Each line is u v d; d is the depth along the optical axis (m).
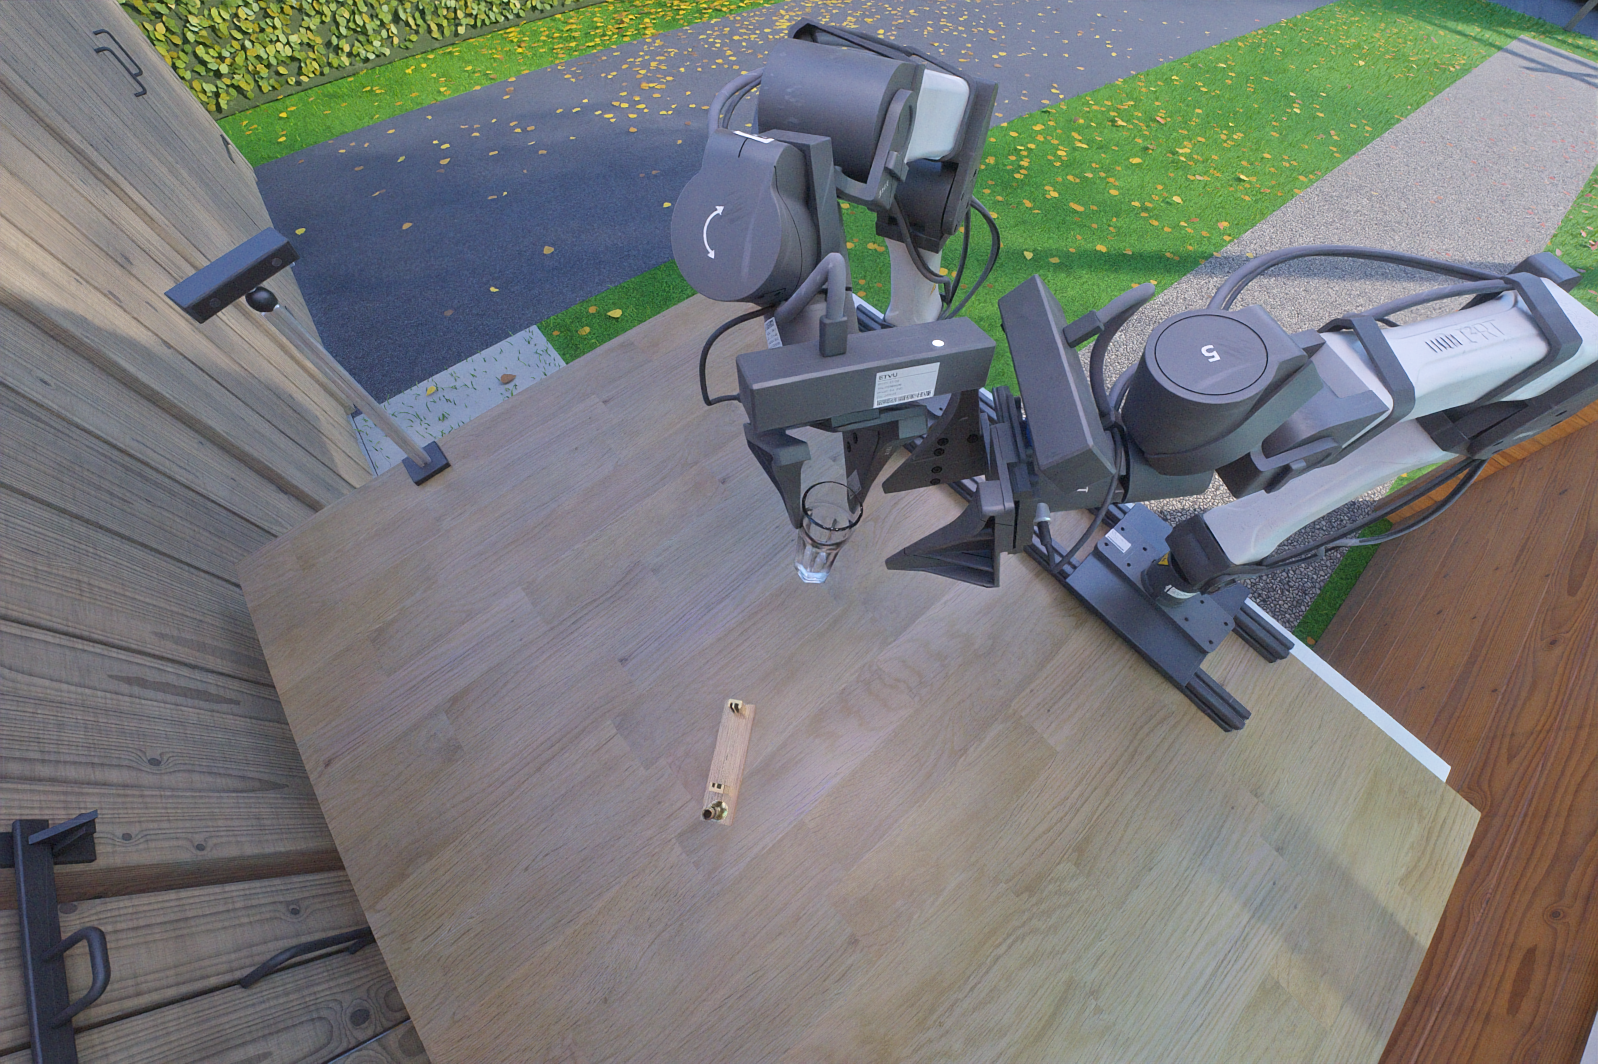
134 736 0.520
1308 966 0.509
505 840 0.564
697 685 0.649
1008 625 0.689
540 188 2.773
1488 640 1.011
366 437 1.959
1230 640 0.680
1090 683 0.654
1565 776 0.680
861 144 0.246
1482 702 0.904
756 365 0.231
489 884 0.543
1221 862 0.558
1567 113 3.846
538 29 3.948
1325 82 3.818
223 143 2.599
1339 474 0.422
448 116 3.220
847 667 0.662
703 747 0.616
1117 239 2.618
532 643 0.670
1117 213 2.736
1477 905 0.644
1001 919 0.535
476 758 0.603
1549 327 0.259
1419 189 3.046
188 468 0.877
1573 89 4.138
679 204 0.225
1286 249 0.310
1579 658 0.805
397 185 2.819
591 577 0.713
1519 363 0.267
